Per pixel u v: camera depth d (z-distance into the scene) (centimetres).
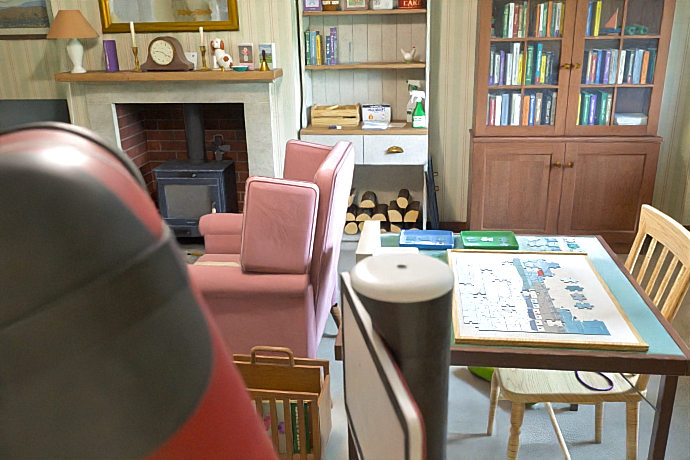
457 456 221.1
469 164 414.2
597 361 147.7
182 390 24.1
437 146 421.8
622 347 149.4
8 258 21.6
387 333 46.3
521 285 183.5
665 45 356.7
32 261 21.7
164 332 23.9
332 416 244.6
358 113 401.8
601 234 392.2
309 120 409.4
